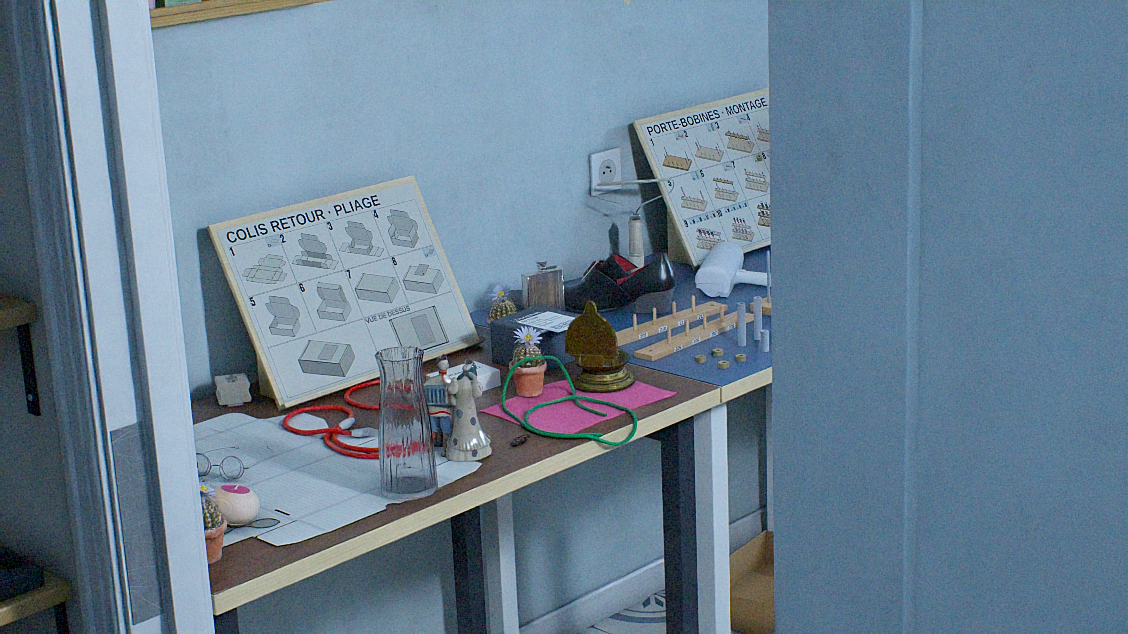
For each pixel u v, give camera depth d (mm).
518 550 3729
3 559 2086
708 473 3118
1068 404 984
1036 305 988
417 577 3537
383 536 2536
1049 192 965
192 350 3070
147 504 1976
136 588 1984
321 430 2857
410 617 3542
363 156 3263
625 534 3964
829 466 1135
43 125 1847
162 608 2014
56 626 2106
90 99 1844
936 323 1050
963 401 1045
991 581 1056
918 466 1085
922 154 1032
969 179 1008
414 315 3212
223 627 2413
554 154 3608
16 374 2030
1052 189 963
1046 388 994
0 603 2010
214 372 3110
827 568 1156
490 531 3556
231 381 3022
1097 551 988
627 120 3744
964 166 1009
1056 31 940
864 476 1111
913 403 1073
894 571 1107
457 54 3381
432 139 3373
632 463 3940
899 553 1100
